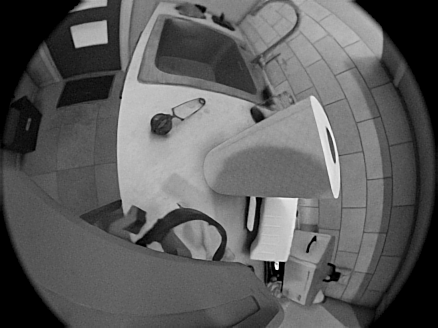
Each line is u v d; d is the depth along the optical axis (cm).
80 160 65.9
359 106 20.5
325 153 7.6
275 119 12.0
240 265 9.9
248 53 47.8
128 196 18.9
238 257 29.1
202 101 29.3
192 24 33.1
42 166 40.0
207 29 37.6
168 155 23.8
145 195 20.6
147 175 21.3
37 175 35.5
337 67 21.7
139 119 21.2
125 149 19.5
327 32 16.5
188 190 25.1
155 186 21.8
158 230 8.0
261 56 39.7
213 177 23.7
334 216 33.0
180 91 26.5
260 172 13.7
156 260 5.0
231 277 7.5
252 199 30.4
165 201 22.4
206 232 25.7
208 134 29.1
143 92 21.8
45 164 42.4
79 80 58.0
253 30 45.2
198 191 26.1
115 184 82.1
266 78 50.8
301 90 38.1
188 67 56.6
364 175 23.1
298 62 34.1
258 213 34.3
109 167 80.6
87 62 49.8
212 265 7.7
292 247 30.0
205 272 6.5
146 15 36.2
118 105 86.2
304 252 25.6
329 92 28.5
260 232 26.4
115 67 76.9
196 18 34.2
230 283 6.7
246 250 30.7
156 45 23.2
